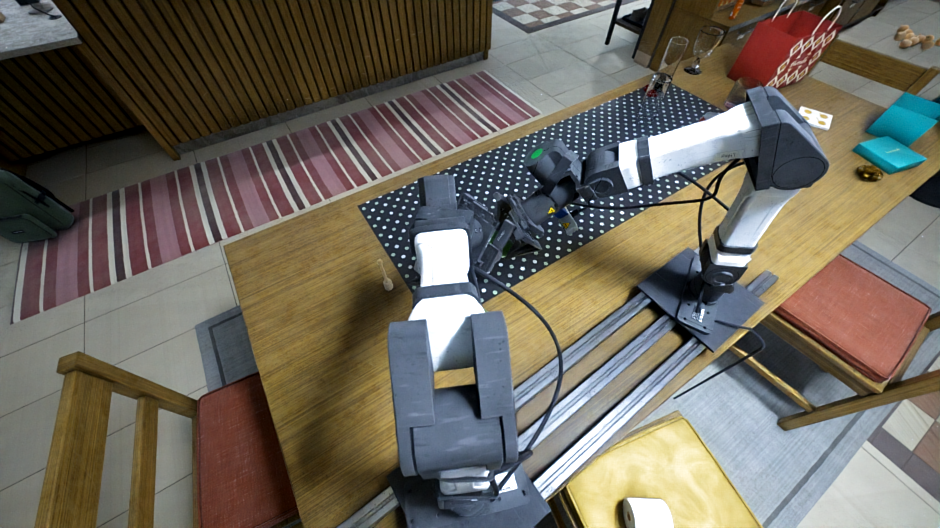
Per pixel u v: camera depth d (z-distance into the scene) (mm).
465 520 560
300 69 2366
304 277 876
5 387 1470
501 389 264
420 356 259
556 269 886
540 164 598
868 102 1324
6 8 1915
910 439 1336
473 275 455
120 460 1310
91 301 1709
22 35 1712
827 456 1300
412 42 2633
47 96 2068
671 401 1417
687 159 529
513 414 265
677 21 2673
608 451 894
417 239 423
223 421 933
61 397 656
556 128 1237
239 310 1669
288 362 749
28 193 1781
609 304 827
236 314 1657
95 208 2069
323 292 850
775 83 1348
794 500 1222
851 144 1176
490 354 262
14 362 1532
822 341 1077
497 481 582
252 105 2358
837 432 1347
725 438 1336
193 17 1915
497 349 262
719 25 2460
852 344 1050
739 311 774
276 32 2157
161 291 1739
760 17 2538
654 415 1387
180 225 1989
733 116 490
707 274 698
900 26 3493
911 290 1712
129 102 2005
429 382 260
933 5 3800
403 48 2634
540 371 705
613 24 3150
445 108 2670
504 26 3545
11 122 2071
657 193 1043
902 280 1746
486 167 1116
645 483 847
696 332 745
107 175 2250
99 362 736
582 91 2812
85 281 1770
